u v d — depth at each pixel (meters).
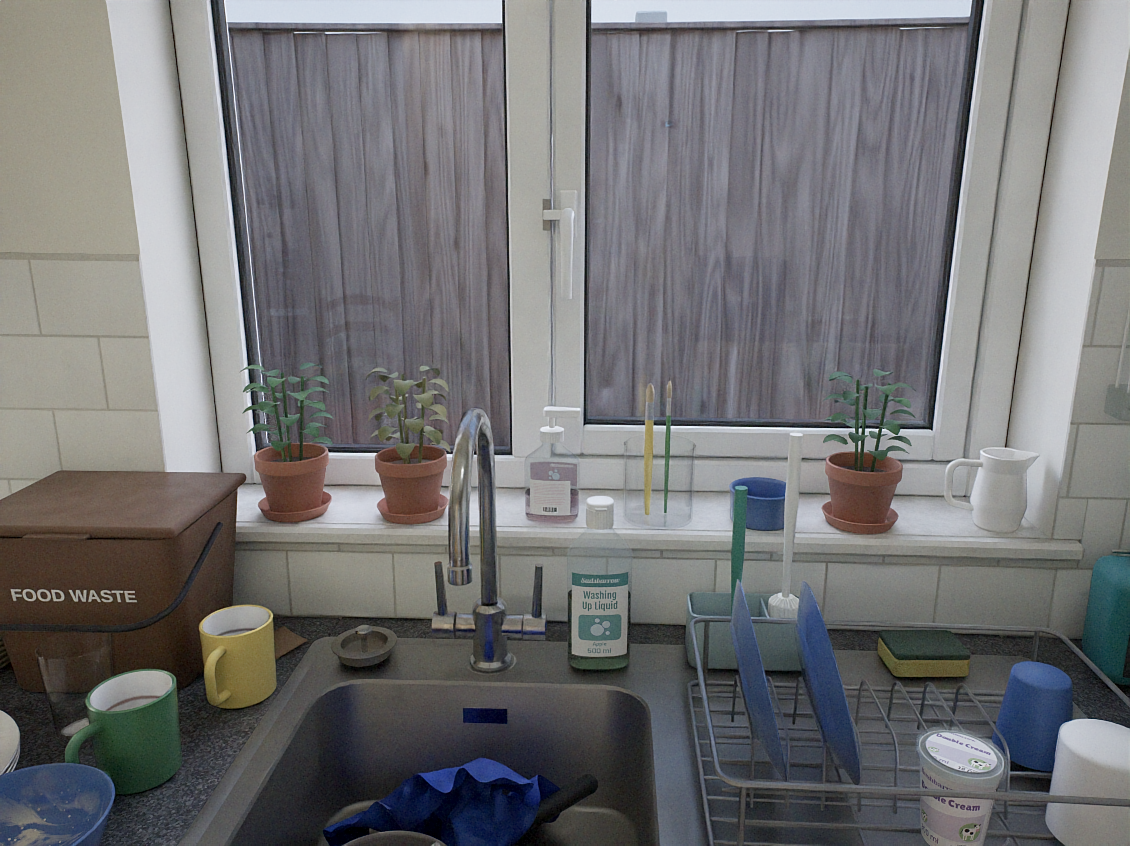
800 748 0.986
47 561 1.021
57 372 1.195
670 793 0.903
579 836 1.083
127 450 1.219
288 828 0.983
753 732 0.890
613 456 1.379
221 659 1.029
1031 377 1.254
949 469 1.215
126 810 0.886
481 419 0.962
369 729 1.121
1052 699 0.911
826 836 0.855
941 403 1.326
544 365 1.327
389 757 1.128
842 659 1.159
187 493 1.112
